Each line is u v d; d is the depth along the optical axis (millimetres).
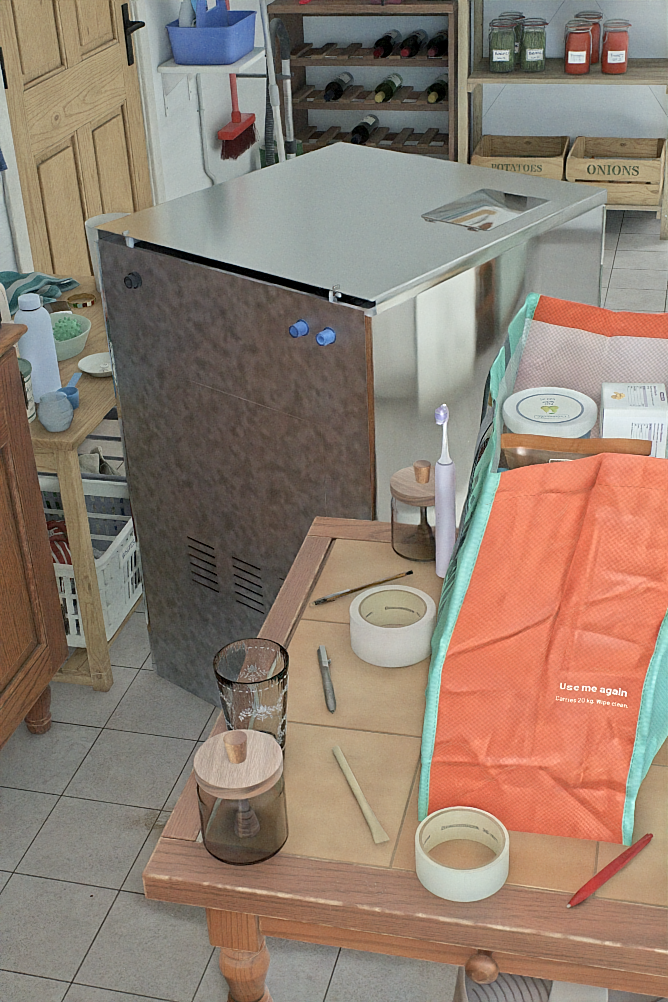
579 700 1267
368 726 1492
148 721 2708
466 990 1809
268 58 4258
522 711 1279
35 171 3394
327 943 1361
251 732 1329
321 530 1871
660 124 5314
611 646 1238
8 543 2365
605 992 1611
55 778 2569
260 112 5118
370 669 1584
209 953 2177
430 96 5133
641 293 4651
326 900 1269
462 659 1259
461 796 1335
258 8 4991
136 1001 2099
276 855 1324
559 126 5417
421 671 1576
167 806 2486
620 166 5054
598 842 1321
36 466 2560
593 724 1273
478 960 1278
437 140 5489
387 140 5541
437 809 1348
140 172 4045
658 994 1287
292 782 1417
